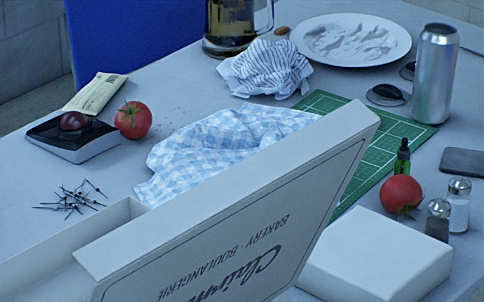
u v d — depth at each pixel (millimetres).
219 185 1299
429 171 2031
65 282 1765
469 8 3395
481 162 2039
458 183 1843
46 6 3723
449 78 2111
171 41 2669
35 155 2060
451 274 1796
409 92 2258
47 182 1991
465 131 2142
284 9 2552
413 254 1742
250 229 1378
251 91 2219
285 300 1667
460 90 2266
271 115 2169
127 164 2039
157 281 1285
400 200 1888
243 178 1316
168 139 2062
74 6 2463
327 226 1895
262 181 1321
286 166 1345
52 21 3763
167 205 1261
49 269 1773
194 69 2324
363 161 2050
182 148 2016
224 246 1356
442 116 2142
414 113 2151
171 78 2293
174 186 1932
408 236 1779
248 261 1452
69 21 2465
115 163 2041
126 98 2227
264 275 1534
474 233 1884
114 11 2538
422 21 2511
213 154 1998
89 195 1960
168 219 1249
